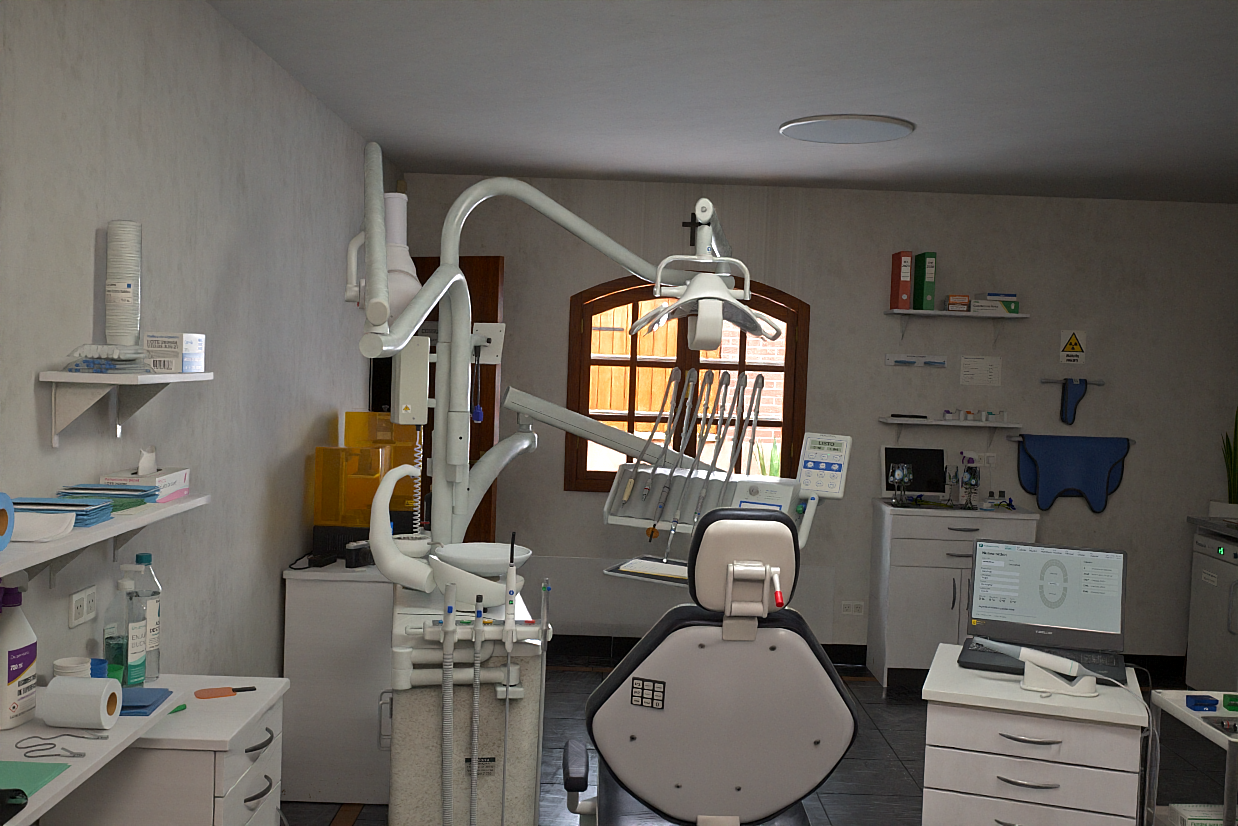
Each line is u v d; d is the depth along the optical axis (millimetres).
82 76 2500
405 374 3335
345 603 4148
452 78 4029
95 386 2403
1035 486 6282
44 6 2326
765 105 4274
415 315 2836
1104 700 2877
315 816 4060
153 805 2382
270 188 3873
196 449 3270
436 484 3382
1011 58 3503
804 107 4284
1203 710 2888
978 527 5899
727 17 3189
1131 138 4630
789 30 3293
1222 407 6316
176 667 3178
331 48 3680
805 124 4518
